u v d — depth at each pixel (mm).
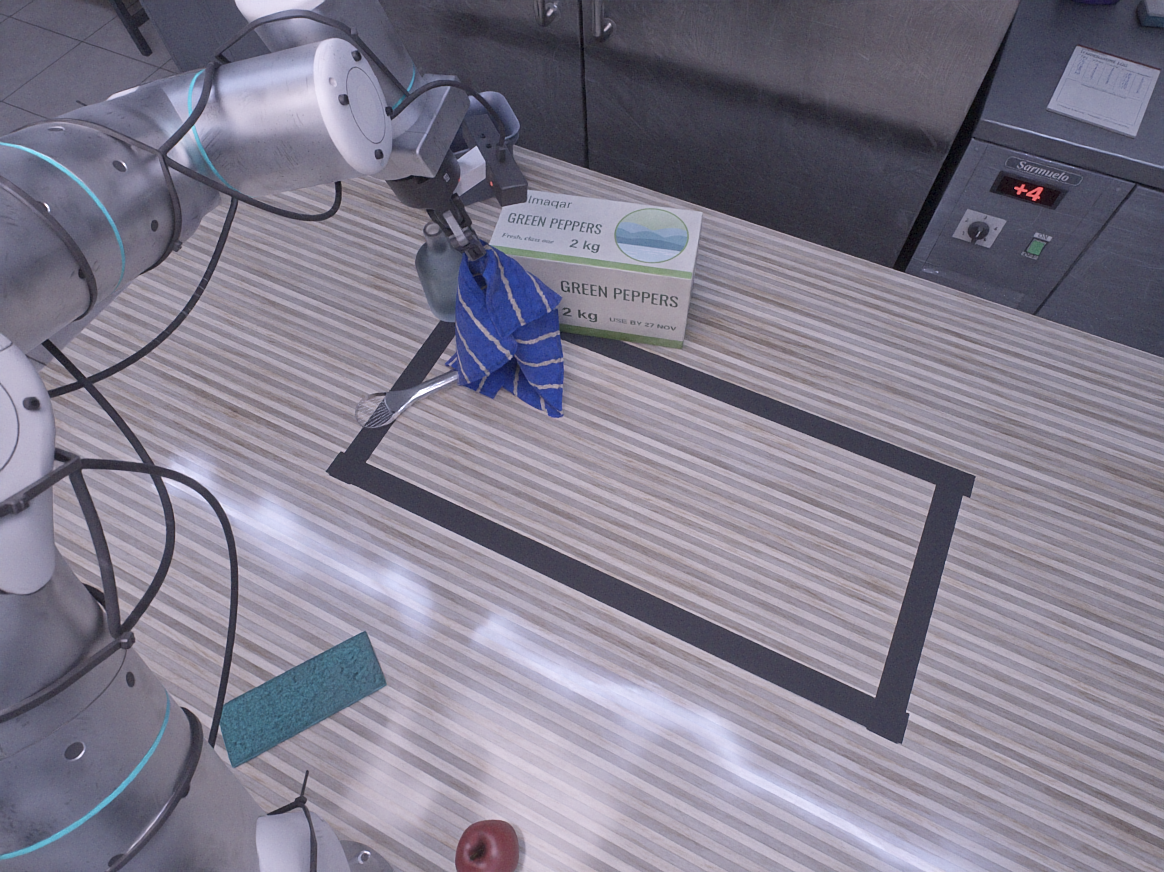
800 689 911
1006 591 969
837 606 962
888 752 874
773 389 1132
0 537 300
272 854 449
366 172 581
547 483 1057
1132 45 1367
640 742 883
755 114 1344
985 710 896
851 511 1029
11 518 305
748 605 965
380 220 1323
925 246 1534
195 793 400
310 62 531
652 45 1324
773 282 1239
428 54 1580
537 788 860
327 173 575
